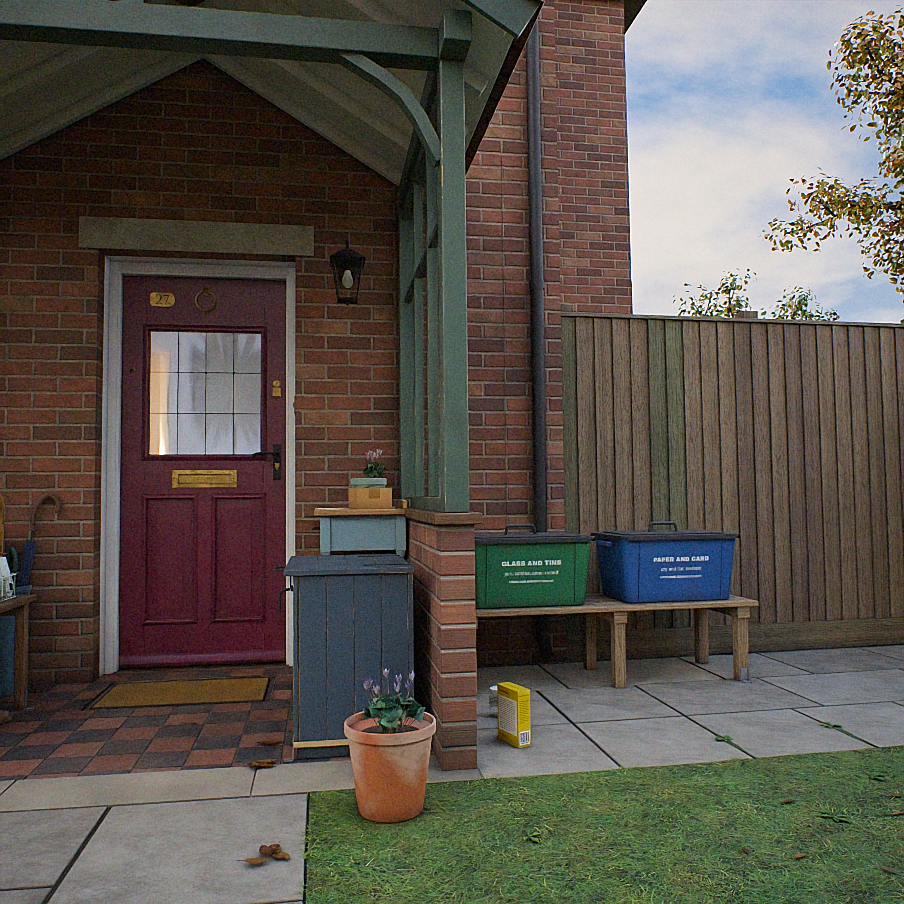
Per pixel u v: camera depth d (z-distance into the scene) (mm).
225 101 3740
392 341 3814
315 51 2418
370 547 3183
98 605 3600
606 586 3667
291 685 3419
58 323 3557
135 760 2451
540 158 3925
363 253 3813
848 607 4171
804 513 4163
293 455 3906
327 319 3766
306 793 2205
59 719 2909
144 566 3792
